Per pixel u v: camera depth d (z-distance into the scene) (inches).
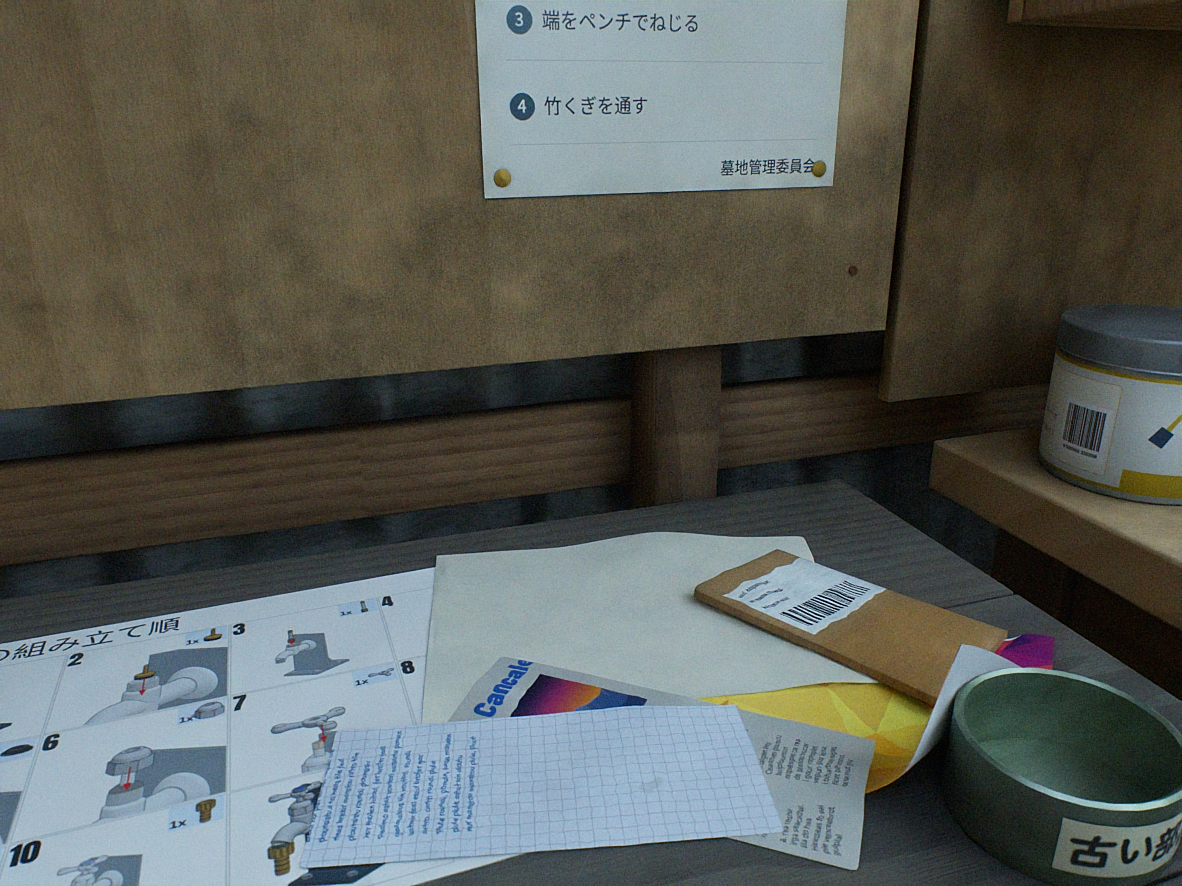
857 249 21.30
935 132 20.88
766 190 20.07
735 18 18.52
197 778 12.85
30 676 15.27
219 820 12.06
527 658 15.61
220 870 11.24
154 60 15.65
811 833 11.73
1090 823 10.41
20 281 16.15
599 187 18.83
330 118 16.84
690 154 19.20
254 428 21.47
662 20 18.08
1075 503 19.79
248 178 16.75
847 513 21.30
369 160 17.30
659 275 19.96
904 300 22.18
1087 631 21.46
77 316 16.63
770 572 17.97
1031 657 15.46
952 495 23.31
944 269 22.24
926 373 23.14
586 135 18.39
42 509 19.79
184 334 17.32
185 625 16.80
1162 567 17.50
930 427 26.80
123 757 13.28
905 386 23.07
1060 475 21.04
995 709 13.05
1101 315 21.07
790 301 21.21
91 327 16.77
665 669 15.26
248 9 15.83
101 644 16.20
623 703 14.33
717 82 18.86
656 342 20.49
